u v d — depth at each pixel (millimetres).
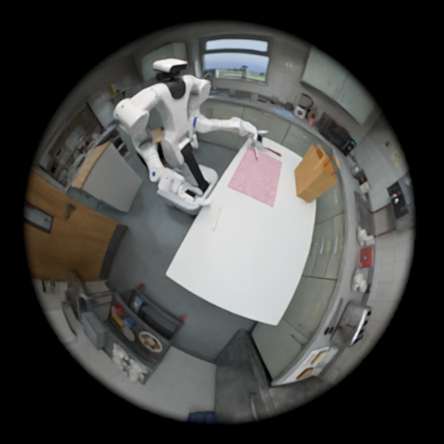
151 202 1450
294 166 761
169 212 1402
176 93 258
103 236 942
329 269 483
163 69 116
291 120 753
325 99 392
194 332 965
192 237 602
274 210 644
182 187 525
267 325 745
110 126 1021
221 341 924
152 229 1338
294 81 447
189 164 750
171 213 1398
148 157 474
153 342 515
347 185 511
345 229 436
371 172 355
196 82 276
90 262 752
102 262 973
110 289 983
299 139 914
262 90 831
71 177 683
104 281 1000
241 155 773
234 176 708
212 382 375
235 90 984
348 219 425
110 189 970
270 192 675
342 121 457
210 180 1052
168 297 1100
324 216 752
